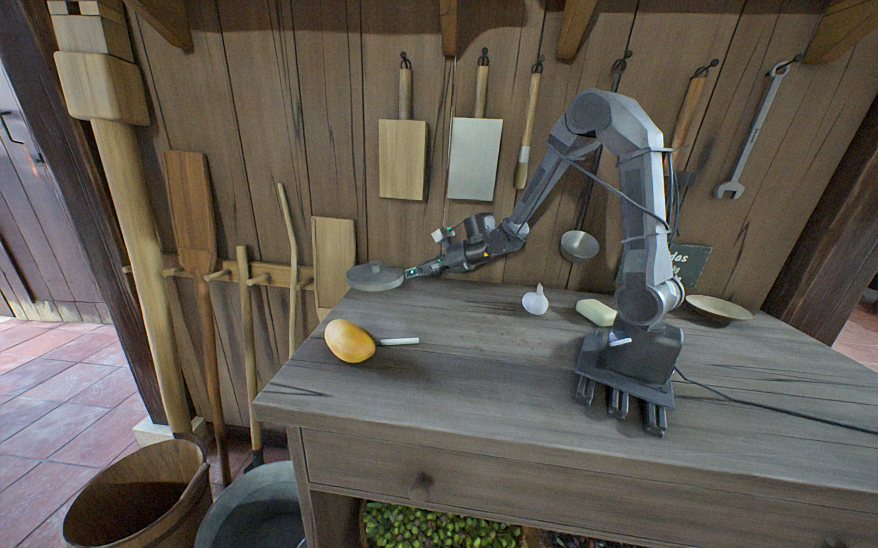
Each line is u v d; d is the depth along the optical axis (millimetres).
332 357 504
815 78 598
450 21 563
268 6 666
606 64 631
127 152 754
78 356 1670
